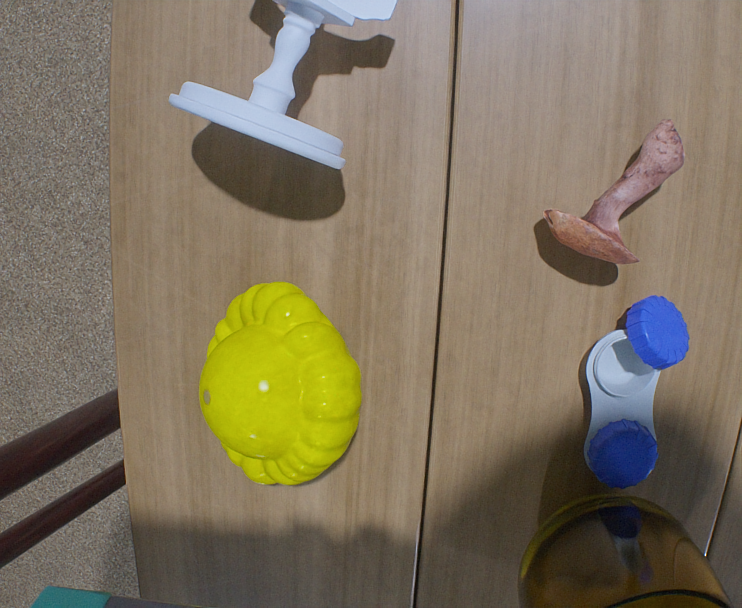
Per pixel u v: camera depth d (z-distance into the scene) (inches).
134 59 9.80
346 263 10.31
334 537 11.46
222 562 11.78
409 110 9.71
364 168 9.96
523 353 10.43
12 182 40.75
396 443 10.94
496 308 10.30
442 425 10.81
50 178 40.50
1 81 39.23
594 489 10.89
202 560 11.80
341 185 10.04
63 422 18.56
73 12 37.93
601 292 10.12
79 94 39.12
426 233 10.11
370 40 9.51
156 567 11.94
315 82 9.71
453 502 11.13
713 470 10.67
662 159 8.58
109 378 43.39
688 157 9.53
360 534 11.41
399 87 9.64
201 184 10.19
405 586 11.60
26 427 44.89
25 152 40.22
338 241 10.24
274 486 11.31
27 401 44.38
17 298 42.60
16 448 16.40
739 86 9.21
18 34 38.45
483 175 9.85
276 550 11.62
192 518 11.60
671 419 10.51
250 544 11.63
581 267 10.05
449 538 11.30
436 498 11.13
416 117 9.73
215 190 10.20
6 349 43.57
